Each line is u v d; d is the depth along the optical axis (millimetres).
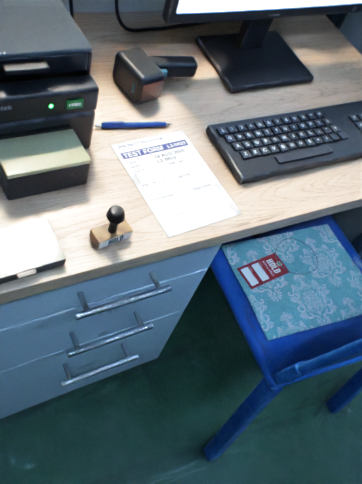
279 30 1245
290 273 1208
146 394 1412
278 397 1508
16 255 691
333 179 979
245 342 1585
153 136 921
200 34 1151
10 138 755
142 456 1319
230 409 1449
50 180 765
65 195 793
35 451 1267
